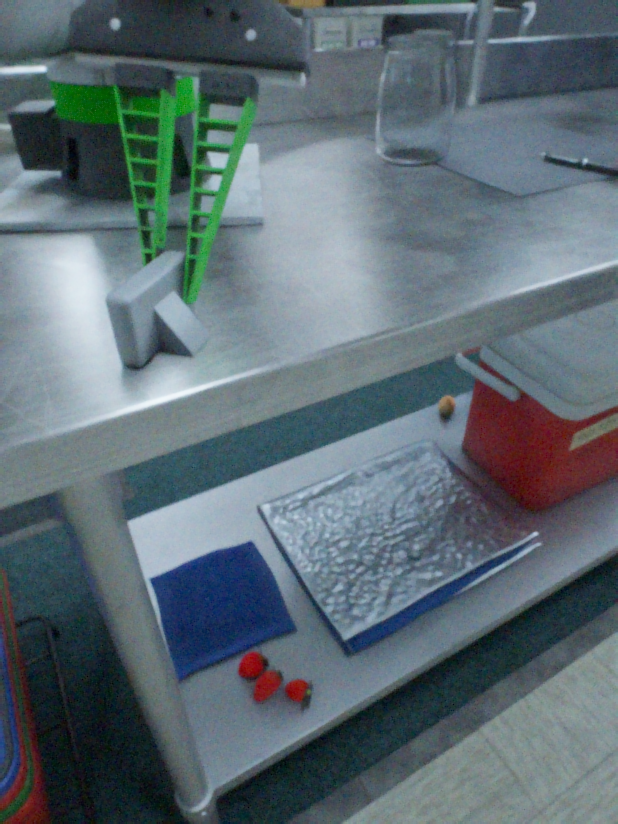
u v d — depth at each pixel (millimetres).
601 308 1120
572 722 1013
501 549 1042
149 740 985
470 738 992
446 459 1236
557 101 992
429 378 1855
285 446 1589
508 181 616
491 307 402
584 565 1043
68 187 551
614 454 1149
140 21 312
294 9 3144
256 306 389
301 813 899
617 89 1099
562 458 1044
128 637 459
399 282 420
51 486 299
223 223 505
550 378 979
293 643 919
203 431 331
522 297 413
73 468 300
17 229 491
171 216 499
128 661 485
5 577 941
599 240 488
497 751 975
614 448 1130
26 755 690
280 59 306
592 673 1084
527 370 1022
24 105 545
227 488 1190
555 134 789
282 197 570
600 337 1033
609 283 462
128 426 302
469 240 485
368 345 360
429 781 939
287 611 959
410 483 1178
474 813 903
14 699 728
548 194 585
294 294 403
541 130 808
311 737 829
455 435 1329
